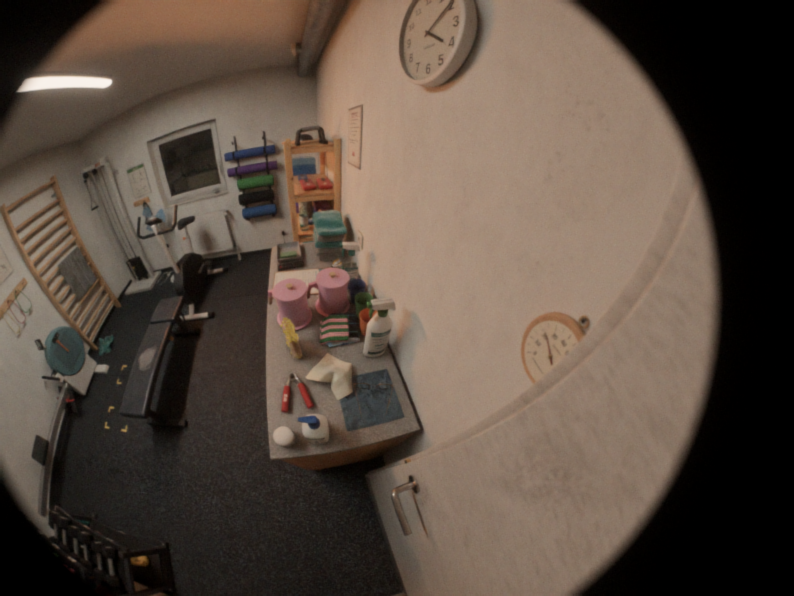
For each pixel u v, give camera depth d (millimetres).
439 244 476
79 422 990
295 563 673
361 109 724
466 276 400
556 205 177
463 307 423
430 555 280
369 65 536
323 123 1651
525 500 109
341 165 1277
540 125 151
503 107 192
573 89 76
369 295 964
